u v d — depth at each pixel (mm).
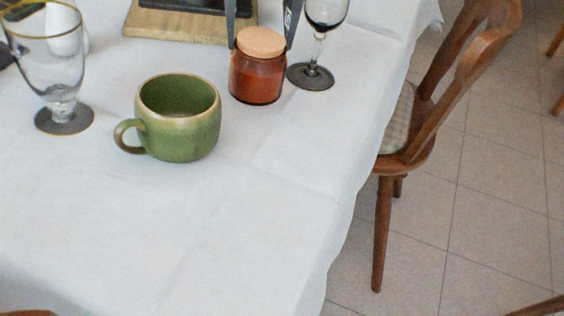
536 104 2212
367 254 1438
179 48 740
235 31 772
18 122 570
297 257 495
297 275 479
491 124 2038
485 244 1542
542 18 2951
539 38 2735
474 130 1986
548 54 2578
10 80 623
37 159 534
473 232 1571
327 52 800
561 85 2379
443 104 933
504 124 2053
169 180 543
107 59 690
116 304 432
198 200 529
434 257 1470
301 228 523
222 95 672
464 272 1447
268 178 571
